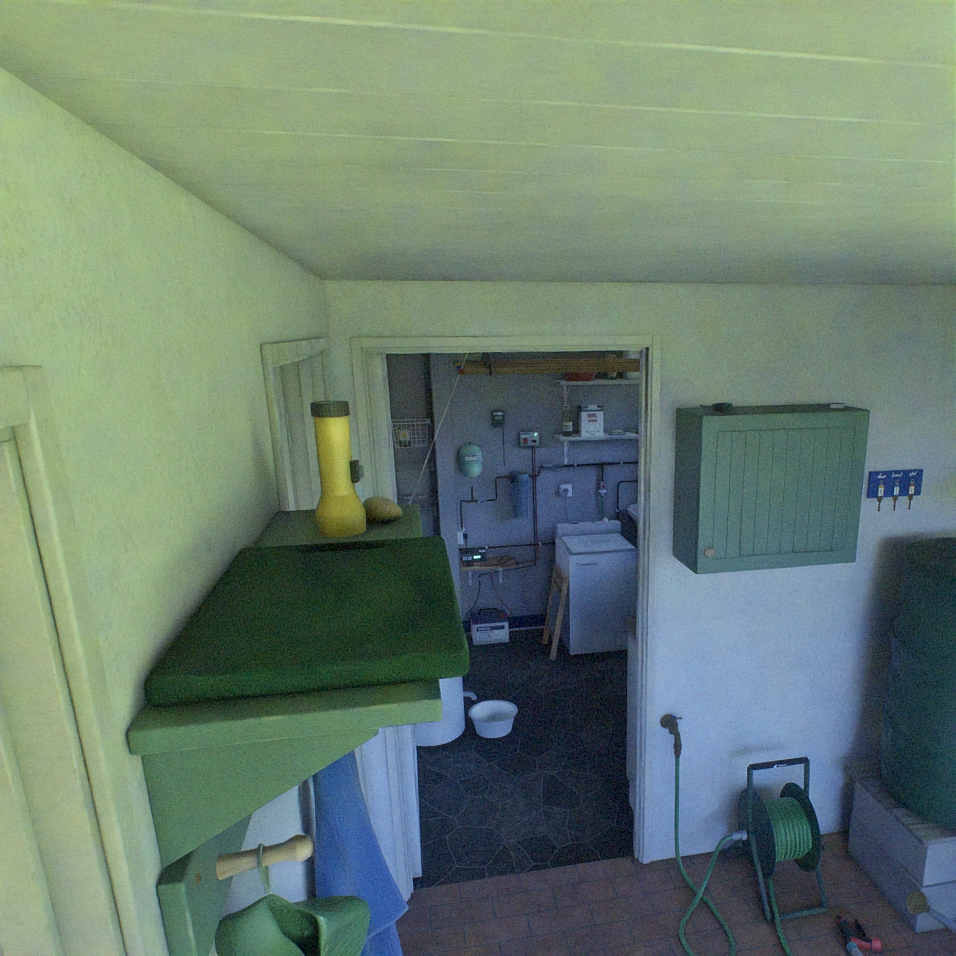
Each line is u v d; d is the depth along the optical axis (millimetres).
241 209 954
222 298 954
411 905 2890
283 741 595
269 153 655
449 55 425
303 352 1609
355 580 795
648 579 2762
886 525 2931
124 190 629
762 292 2576
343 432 1041
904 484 2883
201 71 448
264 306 1251
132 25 381
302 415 2102
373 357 2465
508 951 2673
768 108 531
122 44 406
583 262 1735
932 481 2923
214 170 723
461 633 659
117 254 603
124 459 587
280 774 602
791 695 3051
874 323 2695
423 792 3598
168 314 726
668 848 3125
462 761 3854
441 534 4897
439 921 2811
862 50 421
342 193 848
